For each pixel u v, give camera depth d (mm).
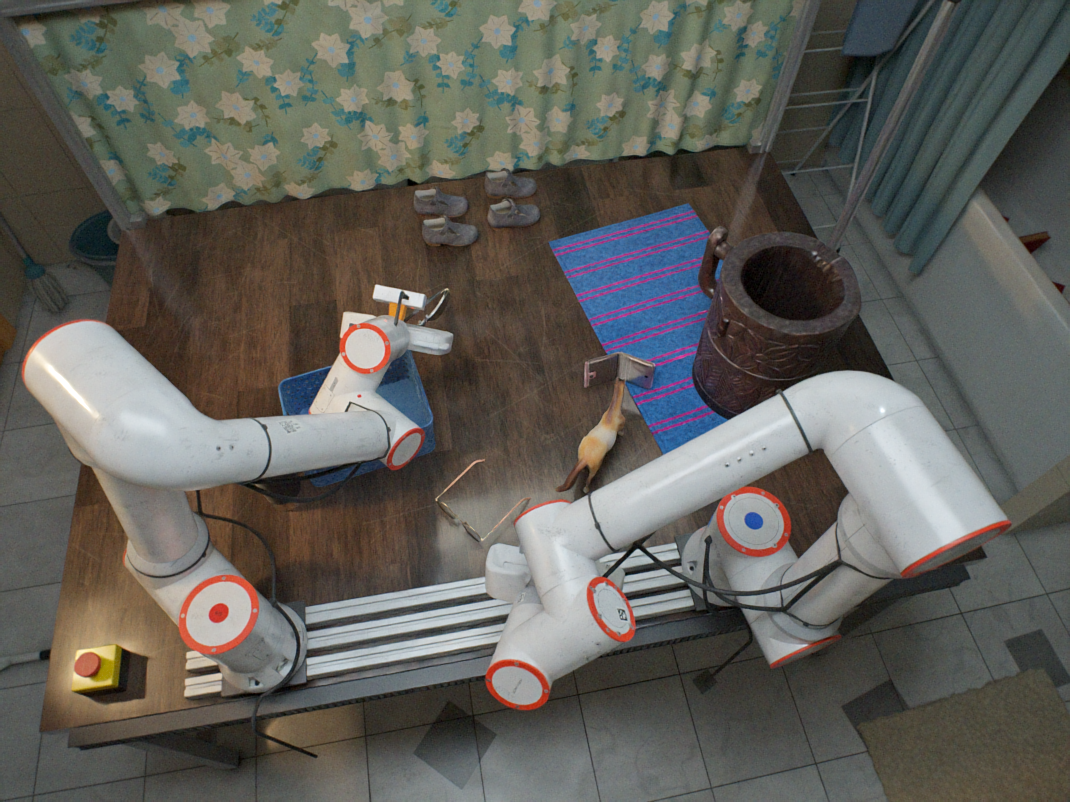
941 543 671
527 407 1517
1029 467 2254
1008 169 2904
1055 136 2686
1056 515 2197
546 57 1649
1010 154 2886
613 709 1991
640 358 1582
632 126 1871
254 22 1459
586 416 1506
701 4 1613
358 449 1013
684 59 1732
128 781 1879
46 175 2539
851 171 2832
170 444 749
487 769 1908
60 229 2746
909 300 2775
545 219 1817
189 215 1820
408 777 1896
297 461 906
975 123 2152
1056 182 2711
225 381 1547
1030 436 2231
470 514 1386
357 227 1798
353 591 1303
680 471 824
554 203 1848
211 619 1029
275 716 1224
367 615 1267
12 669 2029
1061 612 2137
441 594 1271
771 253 1341
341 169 1825
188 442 761
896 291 2822
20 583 2166
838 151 3044
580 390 1540
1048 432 2157
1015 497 2194
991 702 1995
